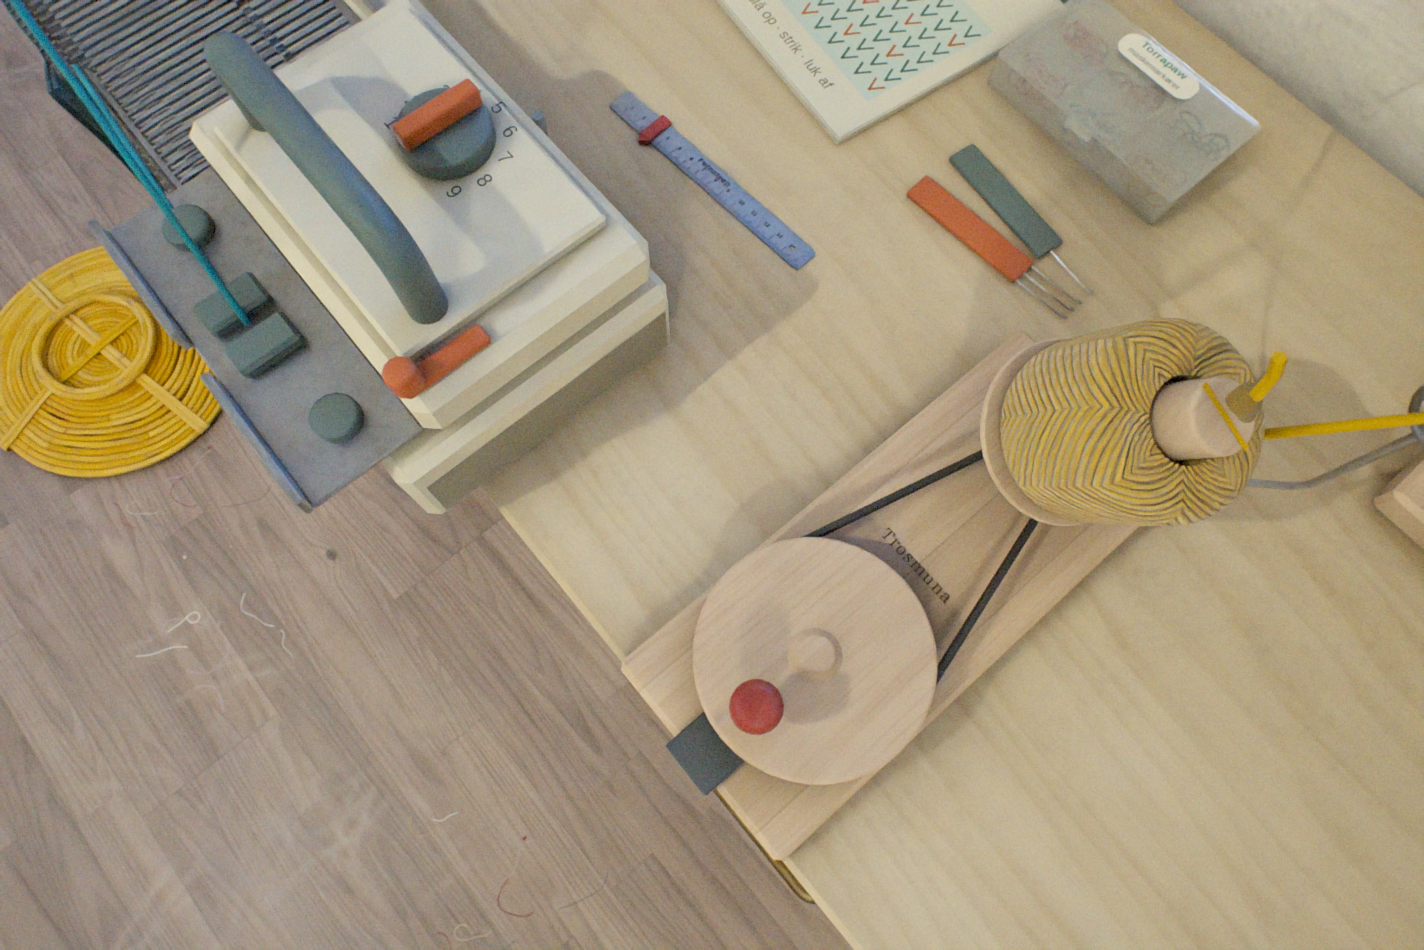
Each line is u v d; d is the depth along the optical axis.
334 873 1.078
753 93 0.535
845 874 0.402
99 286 1.291
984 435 0.397
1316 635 0.438
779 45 0.540
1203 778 0.417
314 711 1.136
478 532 1.211
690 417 0.470
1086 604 0.441
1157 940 0.395
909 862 0.404
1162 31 0.553
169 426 1.235
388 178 0.390
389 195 0.387
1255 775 0.417
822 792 0.396
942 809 0.411
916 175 0.518
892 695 0.389
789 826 0.392
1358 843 0.408
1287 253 0.505
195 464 1.237
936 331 0.487
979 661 0.414
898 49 0.540
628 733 1.131
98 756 1.117
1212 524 0.455
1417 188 0.531
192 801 1.101
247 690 1.143
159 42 0.469
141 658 1.154
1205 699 0.428
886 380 0.478
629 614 0.438
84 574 1.188
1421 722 0.425
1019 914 0.398
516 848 1.088
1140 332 0.337
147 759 1.116
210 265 0.385
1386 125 0.522
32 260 1.334
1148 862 0.405
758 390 0.475
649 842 1.092
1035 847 0.407
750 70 0.541
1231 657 0.434
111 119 0.443
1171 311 0.493
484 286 0.374
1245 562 0.449
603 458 0.463
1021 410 0.374
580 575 0.443
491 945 1.055
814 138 0.526
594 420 0.469
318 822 1.095
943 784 0.415
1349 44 0.510
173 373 1.249
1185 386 0.329
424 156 0.380
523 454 0.463
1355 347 0.487
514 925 1.062
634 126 0.526
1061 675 0.431
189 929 1.058
